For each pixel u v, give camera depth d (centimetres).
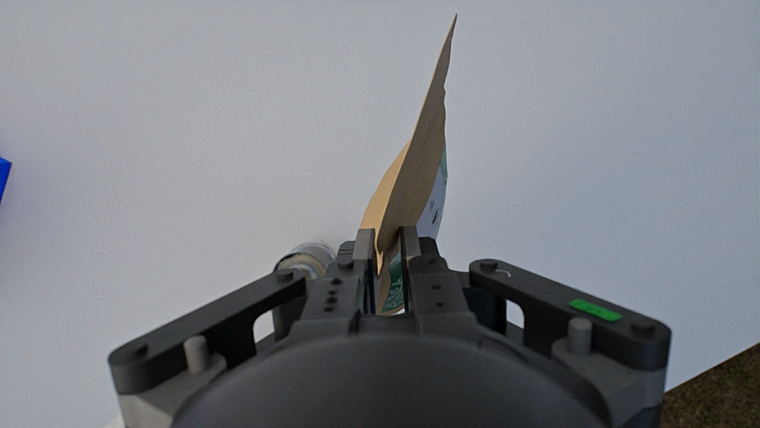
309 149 60.3
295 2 58.2
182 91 61.2
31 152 64.7
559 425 5.1
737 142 54.5
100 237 65.1
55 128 63.8
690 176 55.5
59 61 62.6
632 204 56.7
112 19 61.1
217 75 60.4
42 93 63.4
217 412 5.4
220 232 63.0
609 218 57.2
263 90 60.0
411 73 57.7
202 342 11.0
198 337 11.2
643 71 54.7
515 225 58.5
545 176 57.4
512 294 12.9
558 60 55.6
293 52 59.0
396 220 18.3
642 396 10.2
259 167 61.3
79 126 63.4
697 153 55.1
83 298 66.6
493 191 58.3
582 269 58.3
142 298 65.5
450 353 5.7
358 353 5.6
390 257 19.8
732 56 53.4
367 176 59.9
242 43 59.5
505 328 14.5
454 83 57.3
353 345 5.8
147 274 65.0
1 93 64.1
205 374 11.0
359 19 57.6
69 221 65.3
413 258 15.3
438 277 12.5
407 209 19.7
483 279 13.8
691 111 54.6
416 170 19.9
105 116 62.8
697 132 54.8
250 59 59.7
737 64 53.4
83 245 65.5
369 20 57.5
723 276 56.5
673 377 58.7
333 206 60.8
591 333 10.9
